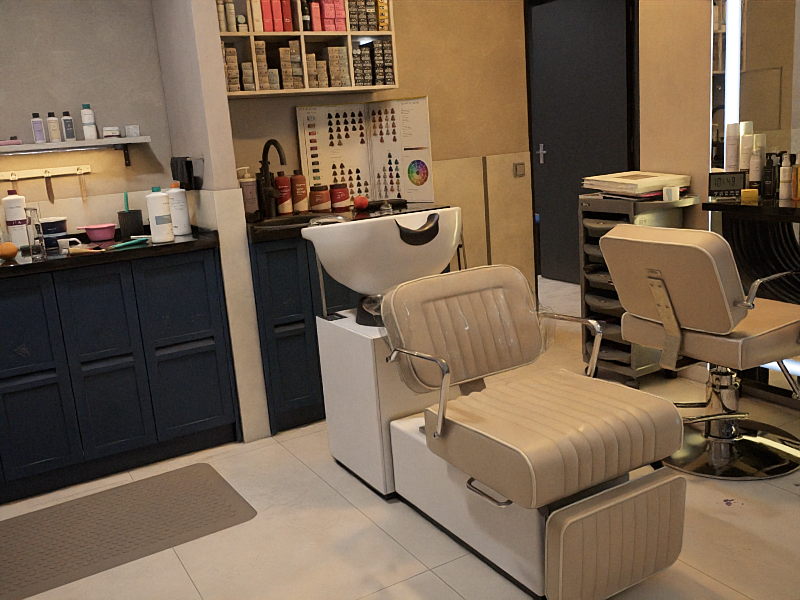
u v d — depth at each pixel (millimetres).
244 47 3452
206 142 3034
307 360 3344
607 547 1867
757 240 3117
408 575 2206
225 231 3086
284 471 2961
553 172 5880
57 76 3240
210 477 2942
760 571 2096
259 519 2600
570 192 5746
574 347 4269
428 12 4099
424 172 3803
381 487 2635
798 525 2309
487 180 4449
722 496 2515
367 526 2498
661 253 2472
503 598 2065
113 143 3281
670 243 2417
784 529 2293
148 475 3020
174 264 3012
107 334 2928
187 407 3131
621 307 3435
